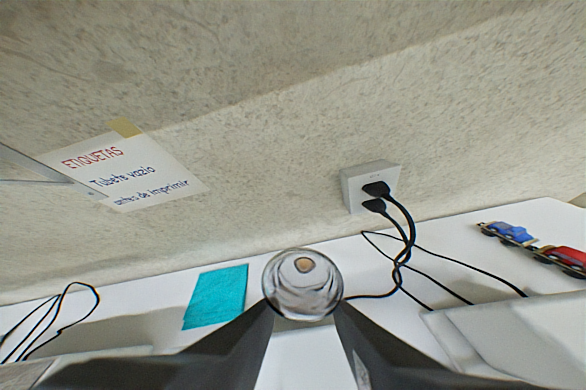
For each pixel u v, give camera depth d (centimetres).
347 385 15.0
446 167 26.6
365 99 17.0
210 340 5.1
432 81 16.4
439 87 16.9
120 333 35.6
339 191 28.3
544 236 29.6
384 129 20.0
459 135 21.9
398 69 15.3
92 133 16.7
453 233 34.6
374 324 6.0
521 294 20.5
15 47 11.7
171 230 32.0
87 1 10.5
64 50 12.0
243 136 18.7
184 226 31.5
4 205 22.7
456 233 34.4
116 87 14.0
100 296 46.5
